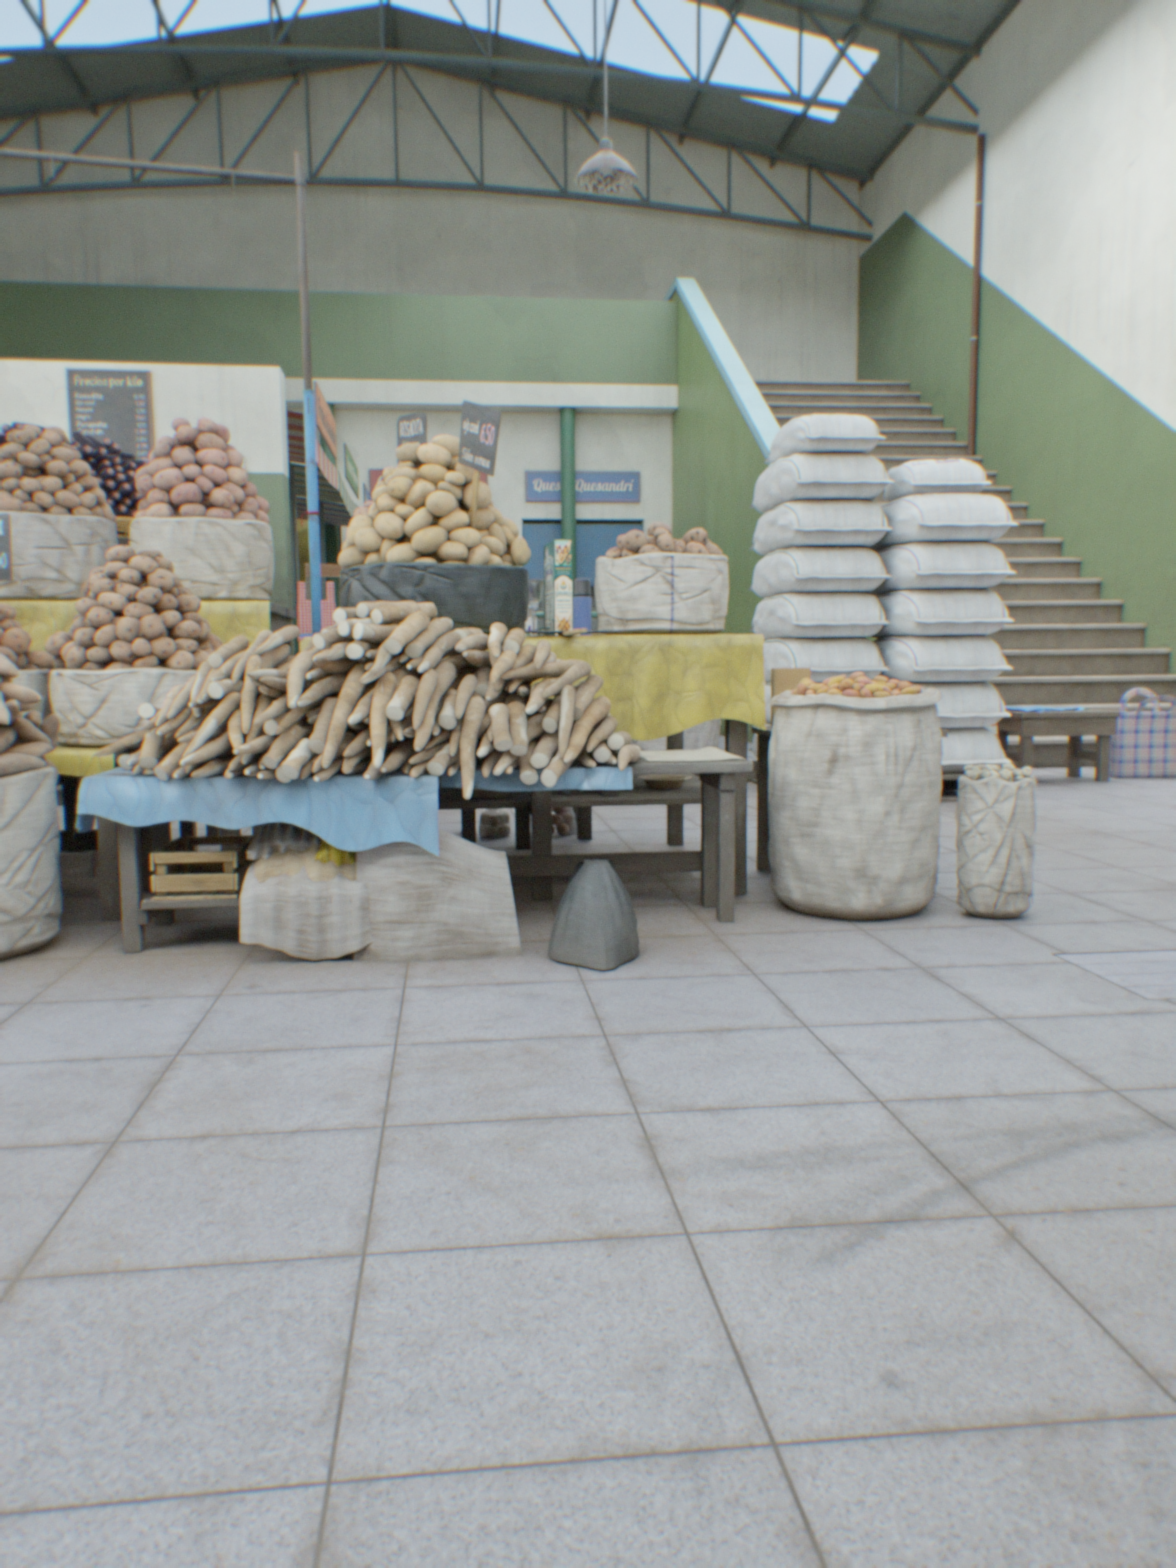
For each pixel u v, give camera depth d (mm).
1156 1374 1183
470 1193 1592
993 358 11709
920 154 13419
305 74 14016
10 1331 1278
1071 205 10235
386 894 2850
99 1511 1006
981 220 11893
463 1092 1969
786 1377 1179
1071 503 10296
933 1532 971
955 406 12593
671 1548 955
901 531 6074
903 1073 2042
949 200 12671
